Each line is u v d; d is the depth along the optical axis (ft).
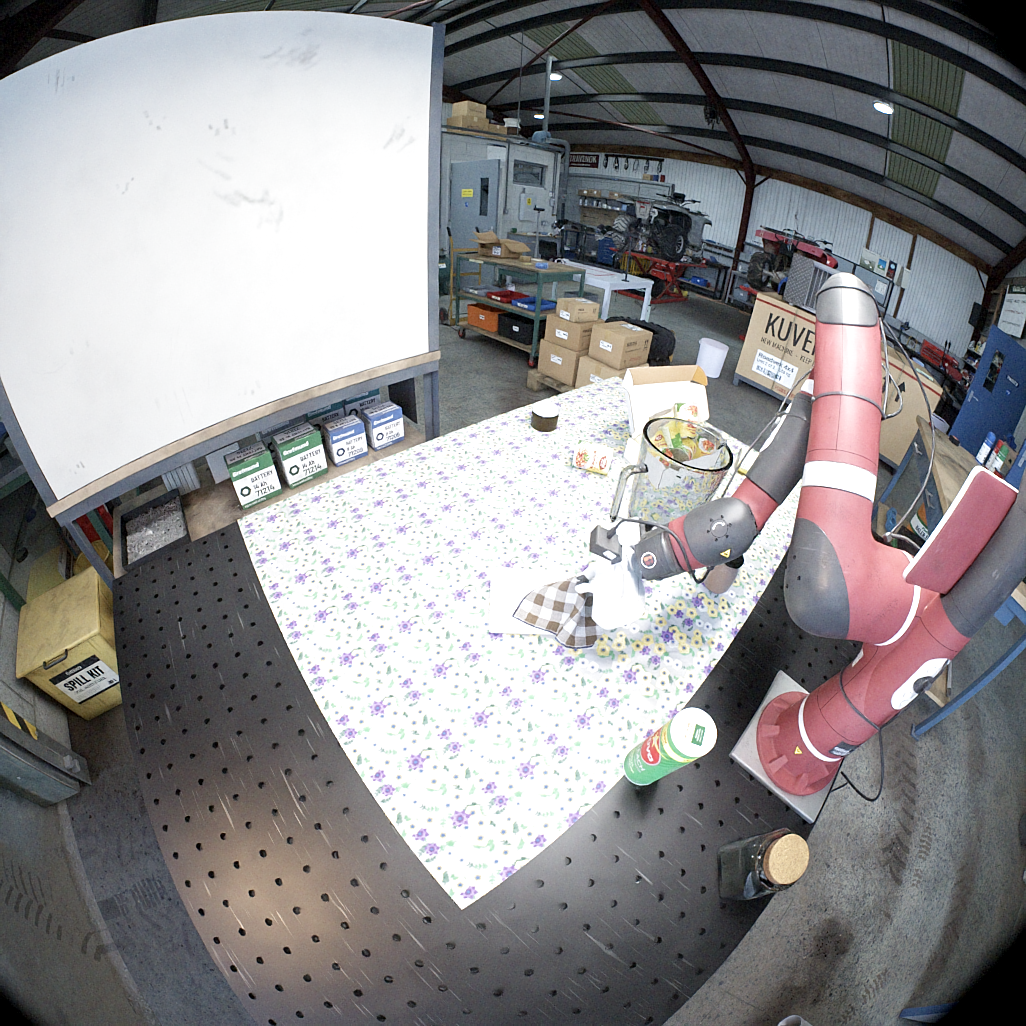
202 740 1.649
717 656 2.215
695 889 1.170
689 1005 1.374
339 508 3.147
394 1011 0.734
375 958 0.952
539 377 9.971
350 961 0.919
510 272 10.242
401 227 3.183
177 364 2.528
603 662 2.222
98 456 2.333
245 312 2.717
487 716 1.966
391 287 3.489
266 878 1.168
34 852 1.402
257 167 2.083
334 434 4.415
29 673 2.318
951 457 3.840
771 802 1.449
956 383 12.187
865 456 1.130
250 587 2.497
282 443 4.046
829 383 1.261
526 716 1.970
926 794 2.294
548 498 3.341
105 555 4.331
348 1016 0.673
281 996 0.681
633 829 1.471
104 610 3.353
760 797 1.487
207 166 1.828
